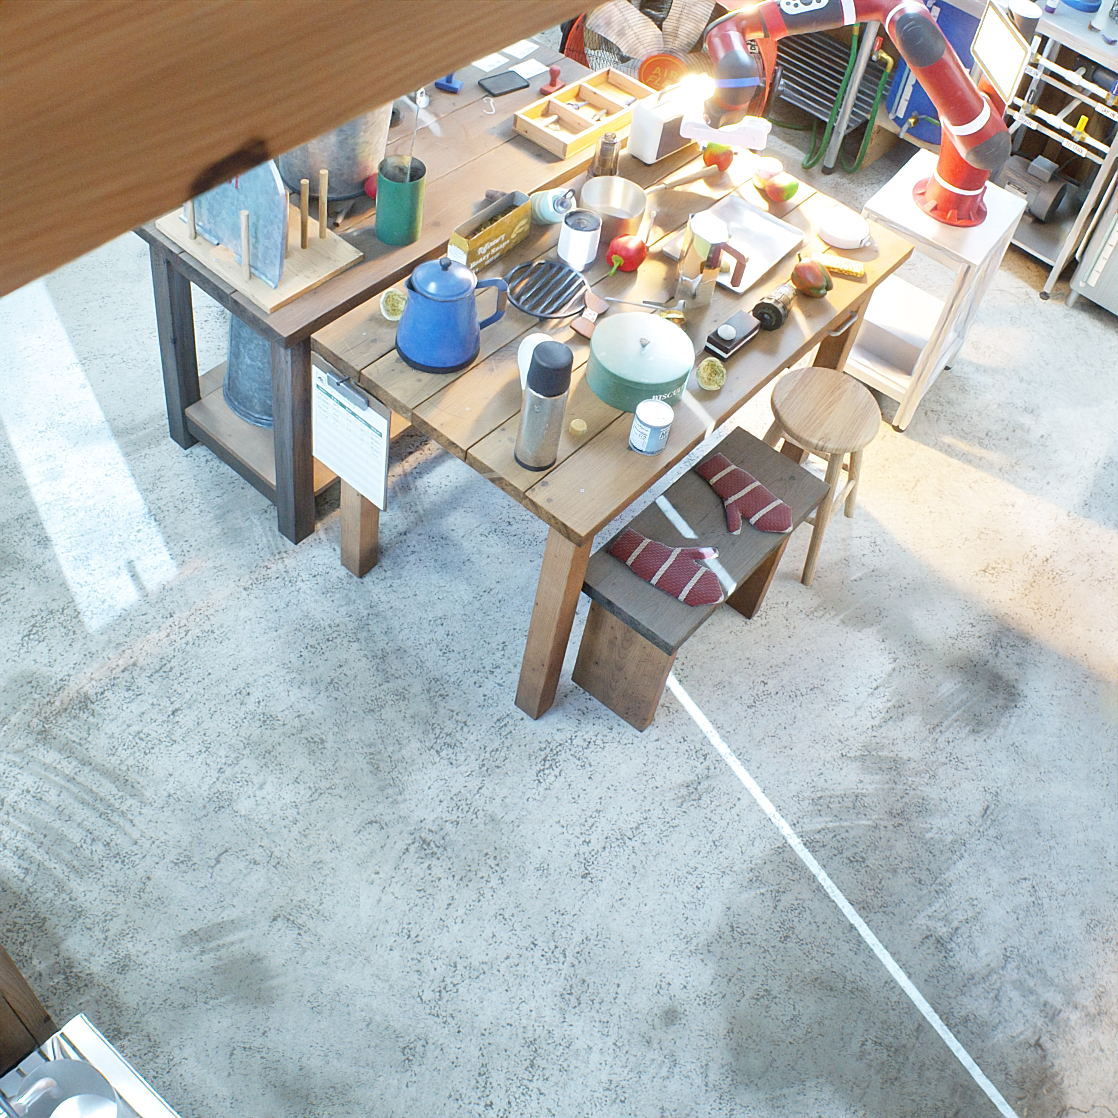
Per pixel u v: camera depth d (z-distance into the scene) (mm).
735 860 2634
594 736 2803
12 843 2389
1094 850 2754
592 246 2700
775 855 2654
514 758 2734
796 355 2688
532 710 2786
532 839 2603
